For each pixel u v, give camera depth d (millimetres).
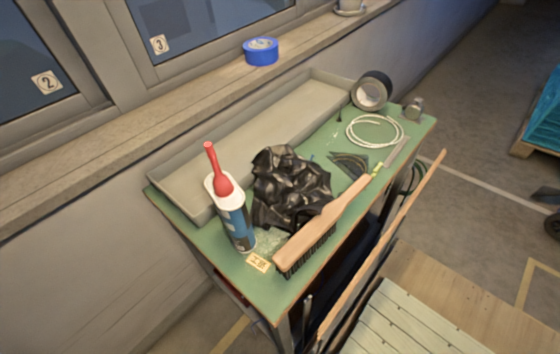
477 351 885
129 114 692
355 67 1331
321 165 714
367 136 782
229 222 466
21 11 506
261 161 649
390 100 2060
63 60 583
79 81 624
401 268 1182
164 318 1112
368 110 857
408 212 1519
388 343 918
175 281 1043
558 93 1506
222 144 795
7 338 631
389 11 1317
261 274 523
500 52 2741
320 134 802
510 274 1252
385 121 824
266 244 567
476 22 3194
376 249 607
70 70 601
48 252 606
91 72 638
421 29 1808
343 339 1014
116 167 585
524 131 1730
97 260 718
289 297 491
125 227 735
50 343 733
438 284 1125
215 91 743
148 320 1032
